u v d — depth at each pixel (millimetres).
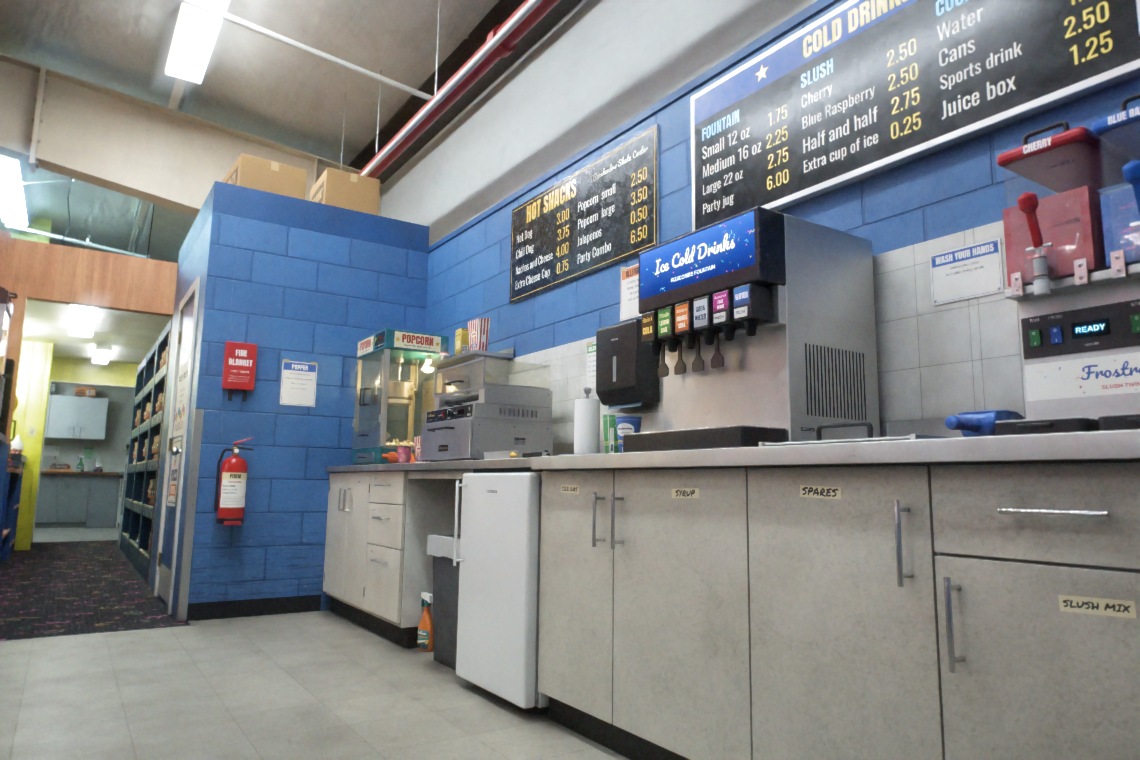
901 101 2256
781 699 1722
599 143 3666
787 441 2007
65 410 12476
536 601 2645
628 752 2240
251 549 4539
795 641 1704
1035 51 1942
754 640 1803
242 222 4717
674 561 2061
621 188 3473
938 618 1435
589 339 3587
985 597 1366
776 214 2068
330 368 4924
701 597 1963
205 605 4366
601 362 3262
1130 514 1192
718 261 2137
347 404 4961
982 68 2056
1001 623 1339
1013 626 1322
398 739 2375
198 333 4651
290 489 4702
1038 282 1469
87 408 12651
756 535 1827
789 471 1761
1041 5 1940
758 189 2710
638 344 3079
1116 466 1214
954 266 2108
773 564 1776
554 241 3931
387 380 4493
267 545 4592
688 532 2025
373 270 5162
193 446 4423
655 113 3332
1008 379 1961
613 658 2244
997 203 2034
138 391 8913
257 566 4547
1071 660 1243
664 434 2163
